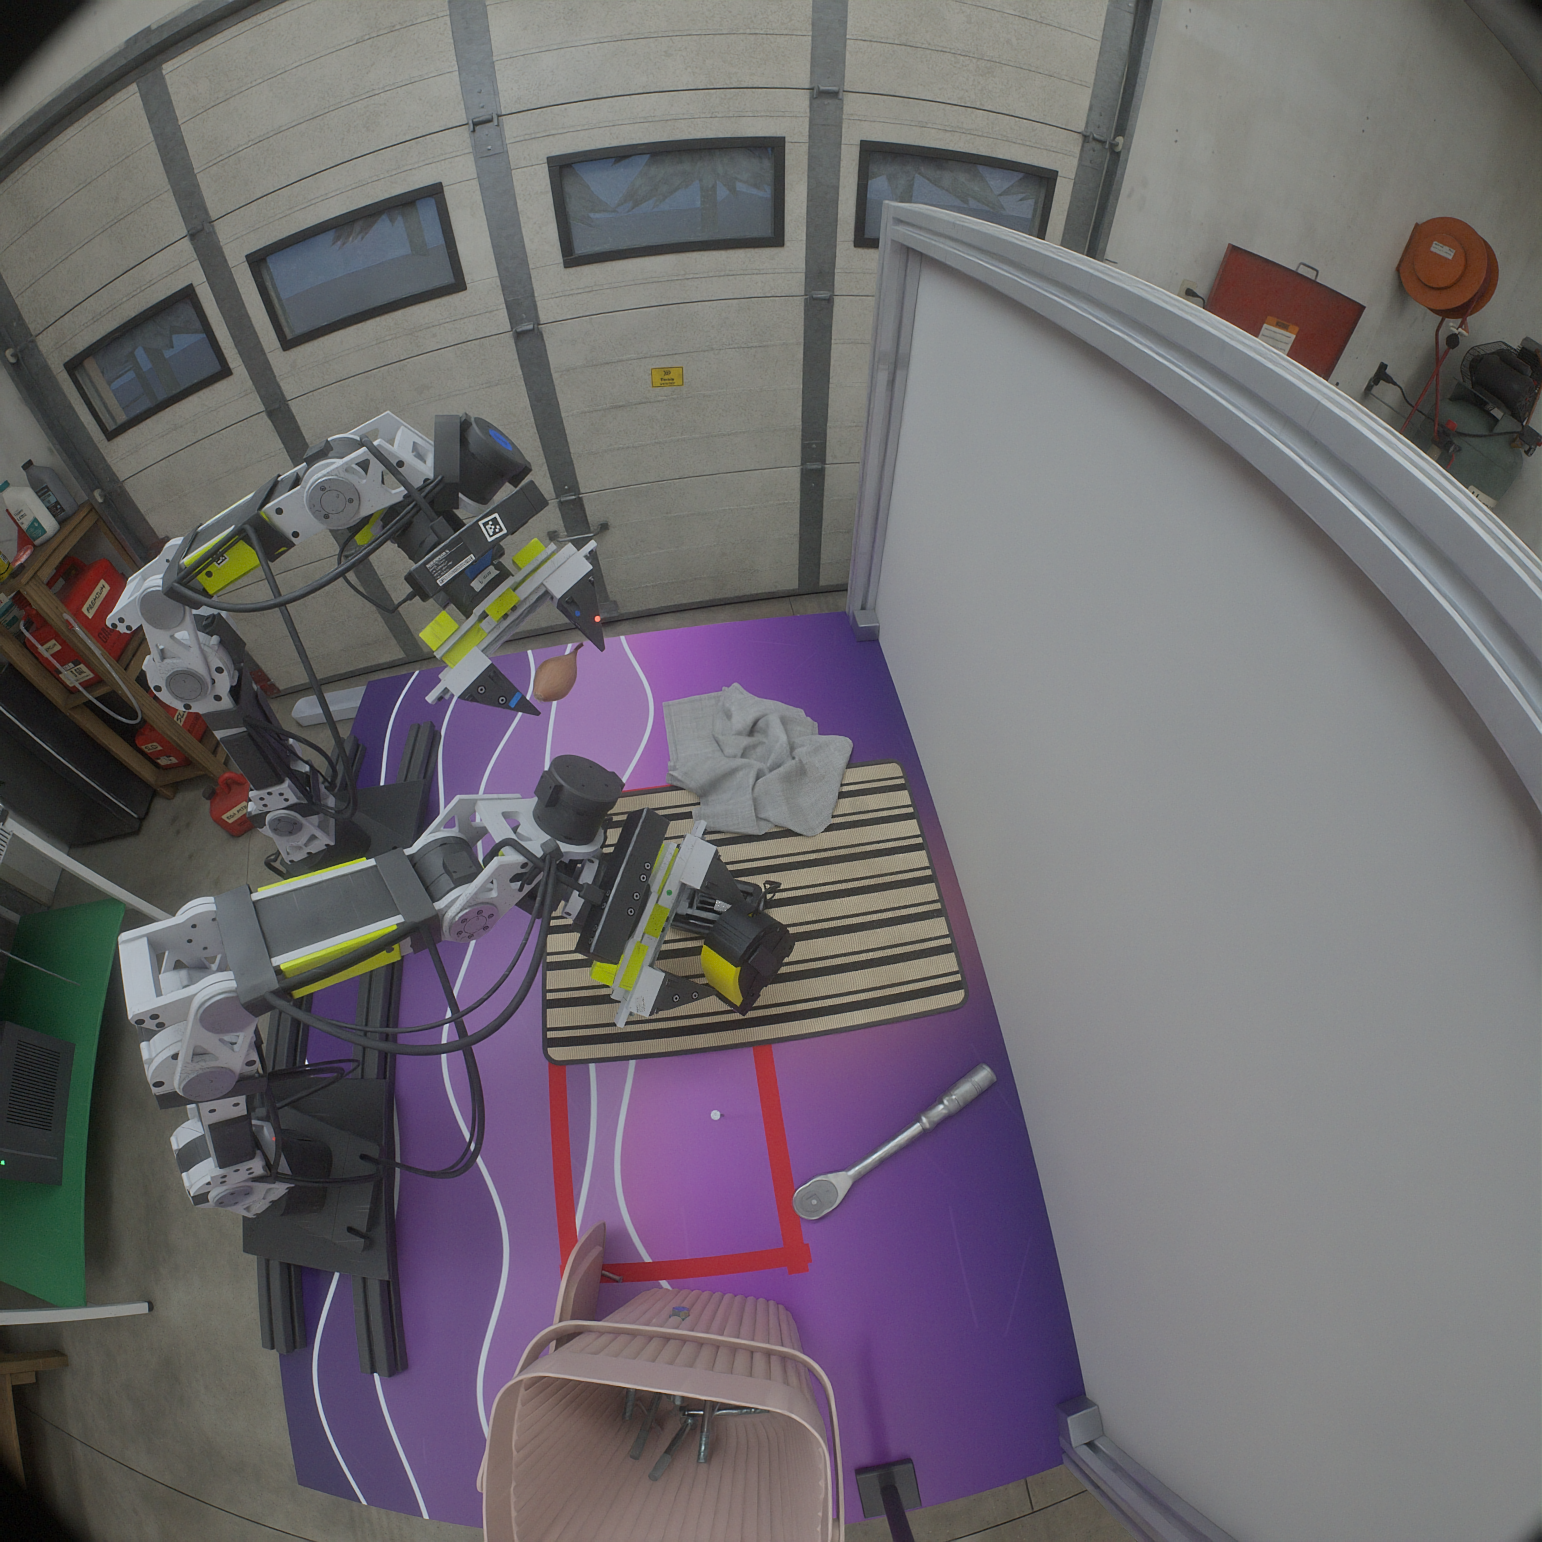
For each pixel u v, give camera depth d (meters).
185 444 0.981
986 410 0.455
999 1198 0.513
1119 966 0.383
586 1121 0.549
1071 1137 0.456
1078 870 0.434
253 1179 0.327
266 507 0.305
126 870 1.377
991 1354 0.416
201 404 0.925
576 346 1.216
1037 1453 0.344
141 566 1.149
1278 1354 0.181
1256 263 1.145
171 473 1.020
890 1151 0.527
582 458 1.491
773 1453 0.330
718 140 0.858
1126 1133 0.369
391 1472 0.281
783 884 0.711
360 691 1.798
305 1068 0.336
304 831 0.544
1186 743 0.298
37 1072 0.675
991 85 0.784
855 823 0.761
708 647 0.937
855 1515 0.313
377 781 0.779
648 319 1.205
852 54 0.718
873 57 0.726
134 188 0.419
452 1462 0.307
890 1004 0.632
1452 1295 0.100
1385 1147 0.156
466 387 1.214
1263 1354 0.191
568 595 0.470
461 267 0.953
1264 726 0.237
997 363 0.415
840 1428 0.374
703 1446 0.321
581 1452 0.265
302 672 1.791
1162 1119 0.327
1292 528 0.198
